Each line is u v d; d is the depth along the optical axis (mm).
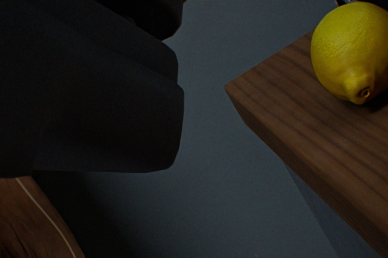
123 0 64
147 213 677
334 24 397
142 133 61
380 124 380
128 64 58
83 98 53
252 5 646
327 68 392
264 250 710
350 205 343
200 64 651
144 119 60
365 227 340
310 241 716
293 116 451
